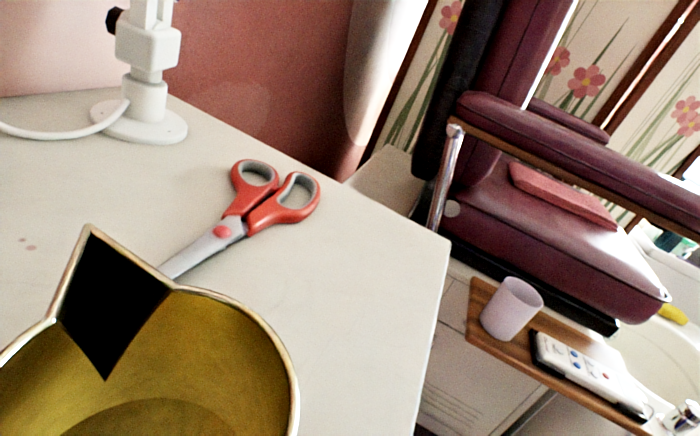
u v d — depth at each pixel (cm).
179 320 11.1
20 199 20.5
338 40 85.7
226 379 12.5
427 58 140.6
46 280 17.2
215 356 12.1
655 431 77.6
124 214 22.5
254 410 12.0
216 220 25.2
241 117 63.1
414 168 79.7
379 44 118.0
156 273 10.3
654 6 114.7
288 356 9.7
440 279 29.3
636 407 60.5
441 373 93.1
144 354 11.7
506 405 90.5
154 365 12.3
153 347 11.7
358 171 106.3
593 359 70.3
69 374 10.2
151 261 20.3
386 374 19.9
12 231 18.6
